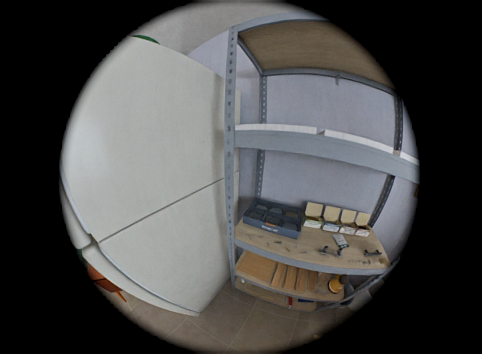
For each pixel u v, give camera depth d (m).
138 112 0.146
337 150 0.176
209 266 0.497
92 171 0.085
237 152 0.566
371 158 0.132
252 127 0.281
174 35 0.328
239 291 0.728
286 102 0.469
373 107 0.219
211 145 0.383
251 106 0.568
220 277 0.661
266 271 0.577
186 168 0.305
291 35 0.157
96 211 0.091
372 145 0.135
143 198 0.196
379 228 0.305
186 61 0.186
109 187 0.121
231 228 0.415
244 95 0.562
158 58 0.121
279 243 0.395
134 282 0.137
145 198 0.201
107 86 0.063
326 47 0.148
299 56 0.262
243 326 0.376
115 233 0.127
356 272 0.175
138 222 0.184
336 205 0.476
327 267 0.245
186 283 0.332
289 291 0.413
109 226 0.115
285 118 0.502
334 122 0.378
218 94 0.345
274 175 0.630
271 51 0.273
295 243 0.384
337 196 0.464
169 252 0.267
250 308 0.550
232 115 0.274
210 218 0.454
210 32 0.394
